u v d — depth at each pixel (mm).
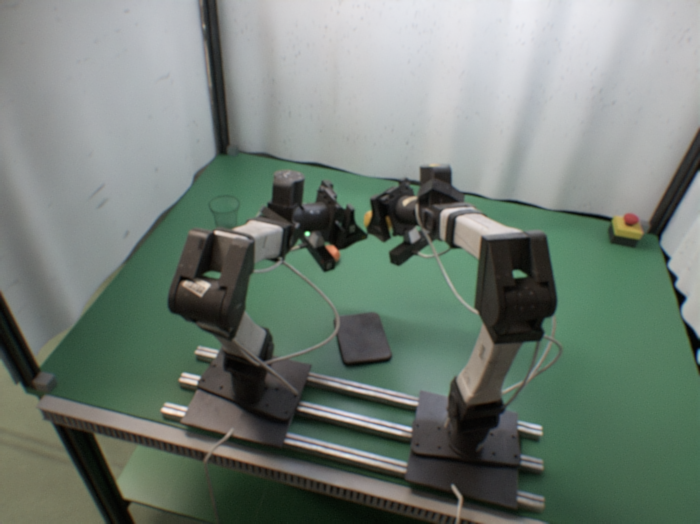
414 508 972
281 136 1726
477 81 1476
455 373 1177
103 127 1195
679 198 1638
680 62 1341
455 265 1442
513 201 1825
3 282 1007
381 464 987
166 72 1375
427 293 1355
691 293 1354
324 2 1444
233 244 756
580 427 1098
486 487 962
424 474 972
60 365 1121
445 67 1478
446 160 1640
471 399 902
